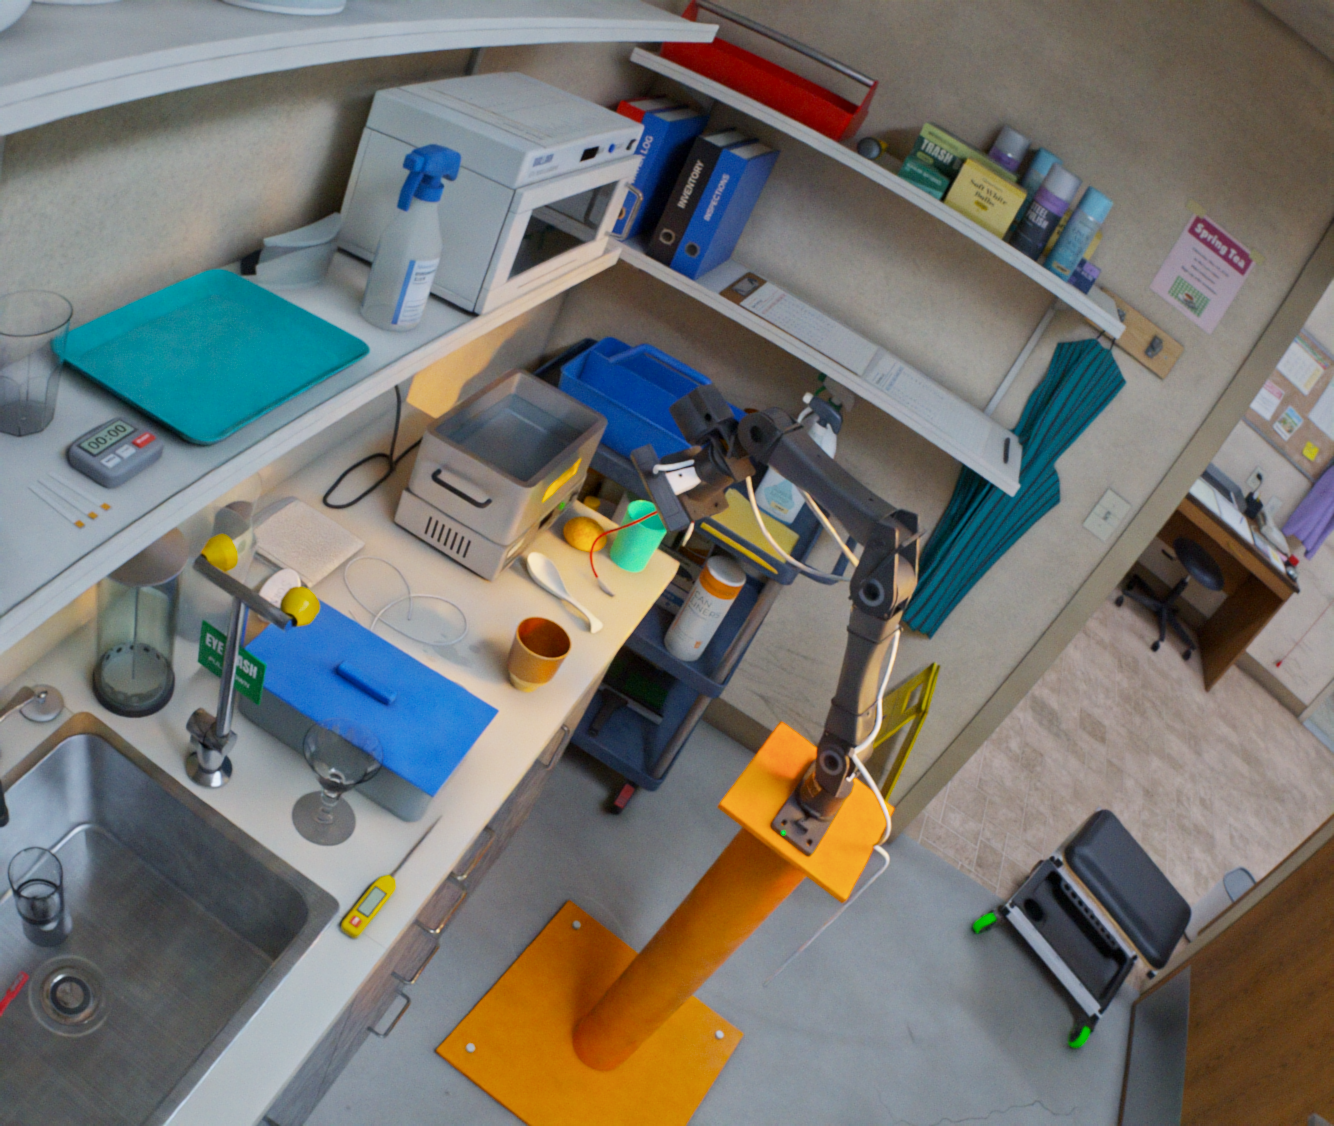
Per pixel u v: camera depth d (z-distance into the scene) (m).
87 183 0.829
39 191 0.777
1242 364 1.697
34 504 0.769
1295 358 3.676
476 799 1.321
